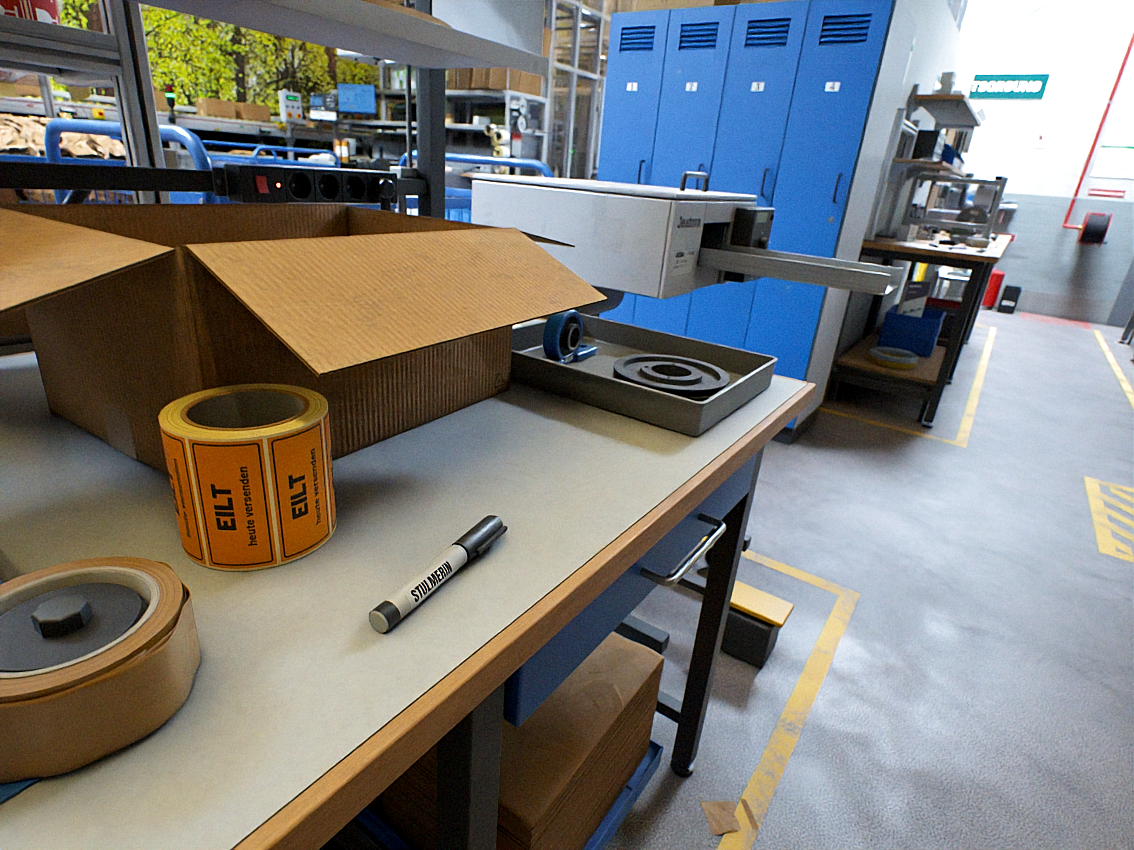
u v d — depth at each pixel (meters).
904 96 3.435
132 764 0.302
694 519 0.800
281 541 0.447
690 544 0.817
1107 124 6.361
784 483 2.579
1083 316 6.880
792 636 1.705
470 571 0.464
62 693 0.278
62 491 0.524
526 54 0.961
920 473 2.776
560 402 0.813
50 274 0.415
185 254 0.443
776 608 1.572
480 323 0.544
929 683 1.579
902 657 1.661
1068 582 2.055
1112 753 1.418
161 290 0.467
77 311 0.554
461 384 0.748
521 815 0.782
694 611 1.772
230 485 0.417
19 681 0.278
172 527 0.488
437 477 0.597
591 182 1.495
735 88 2.620
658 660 1.053
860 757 1.357
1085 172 6.489
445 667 0.375
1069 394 4.143
